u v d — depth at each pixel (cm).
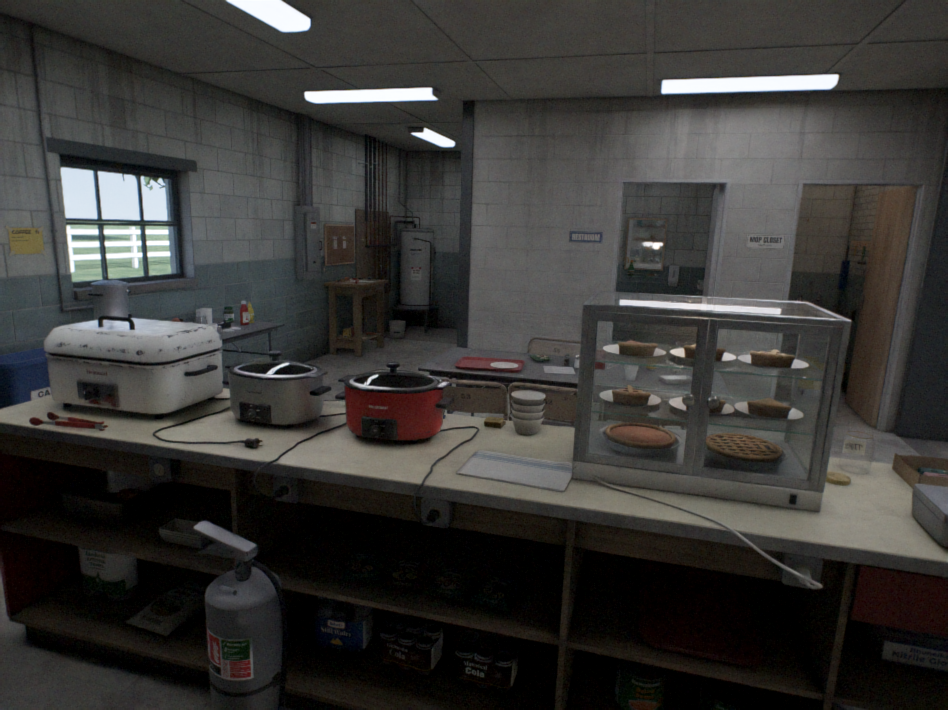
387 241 918.5
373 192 840.6
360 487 174.8
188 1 332.4
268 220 631.0
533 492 165.9
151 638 222.6
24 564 235.5
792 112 500.6
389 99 540.6
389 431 195.0
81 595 246.6
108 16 361.3
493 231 586.6
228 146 562.5
